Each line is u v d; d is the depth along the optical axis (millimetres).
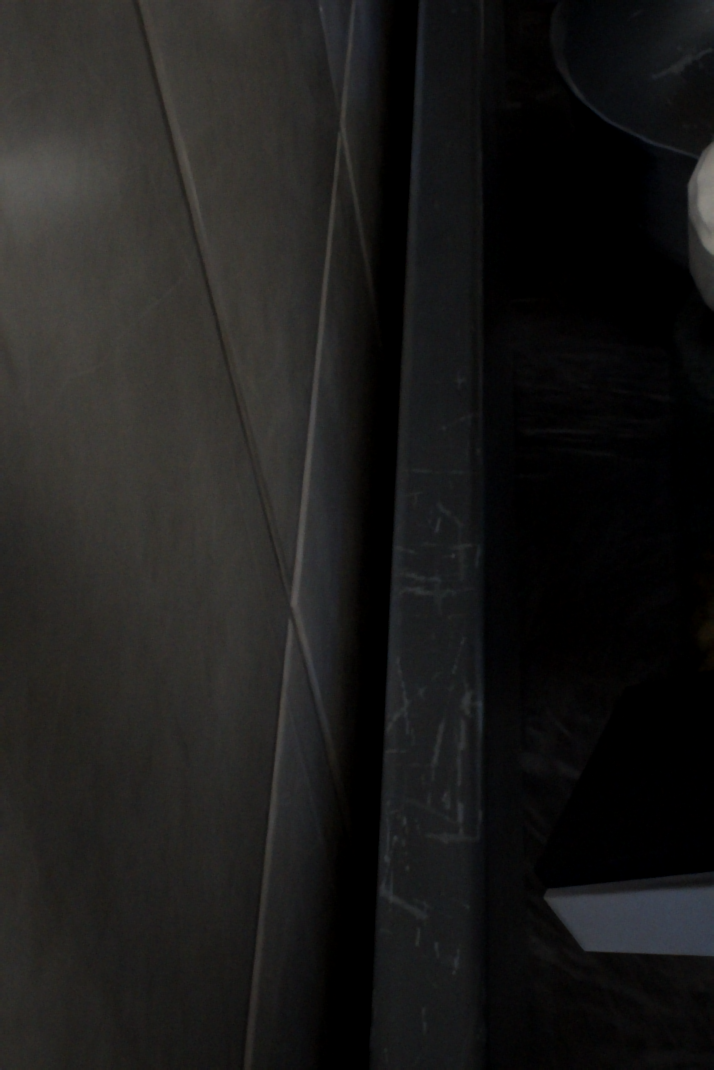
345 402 378
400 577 329
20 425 163
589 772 116
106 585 187
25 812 156
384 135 495
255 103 296
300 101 346
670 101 558
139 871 192
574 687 421
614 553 451
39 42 178
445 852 283
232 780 241
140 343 209
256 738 258
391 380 468
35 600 164
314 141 361
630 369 502
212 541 239
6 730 153
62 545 173
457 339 377
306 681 305
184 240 236
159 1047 194
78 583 177
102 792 180
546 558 453
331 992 306
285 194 320
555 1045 355
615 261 539
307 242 341
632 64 548
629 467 473
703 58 562
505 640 374
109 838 181
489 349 394
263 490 280
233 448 257
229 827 237
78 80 191
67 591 173
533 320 524
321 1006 296
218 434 248
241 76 285
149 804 198
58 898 164
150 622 204
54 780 165
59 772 167
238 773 245
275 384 295
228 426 255
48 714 165
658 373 499
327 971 304
